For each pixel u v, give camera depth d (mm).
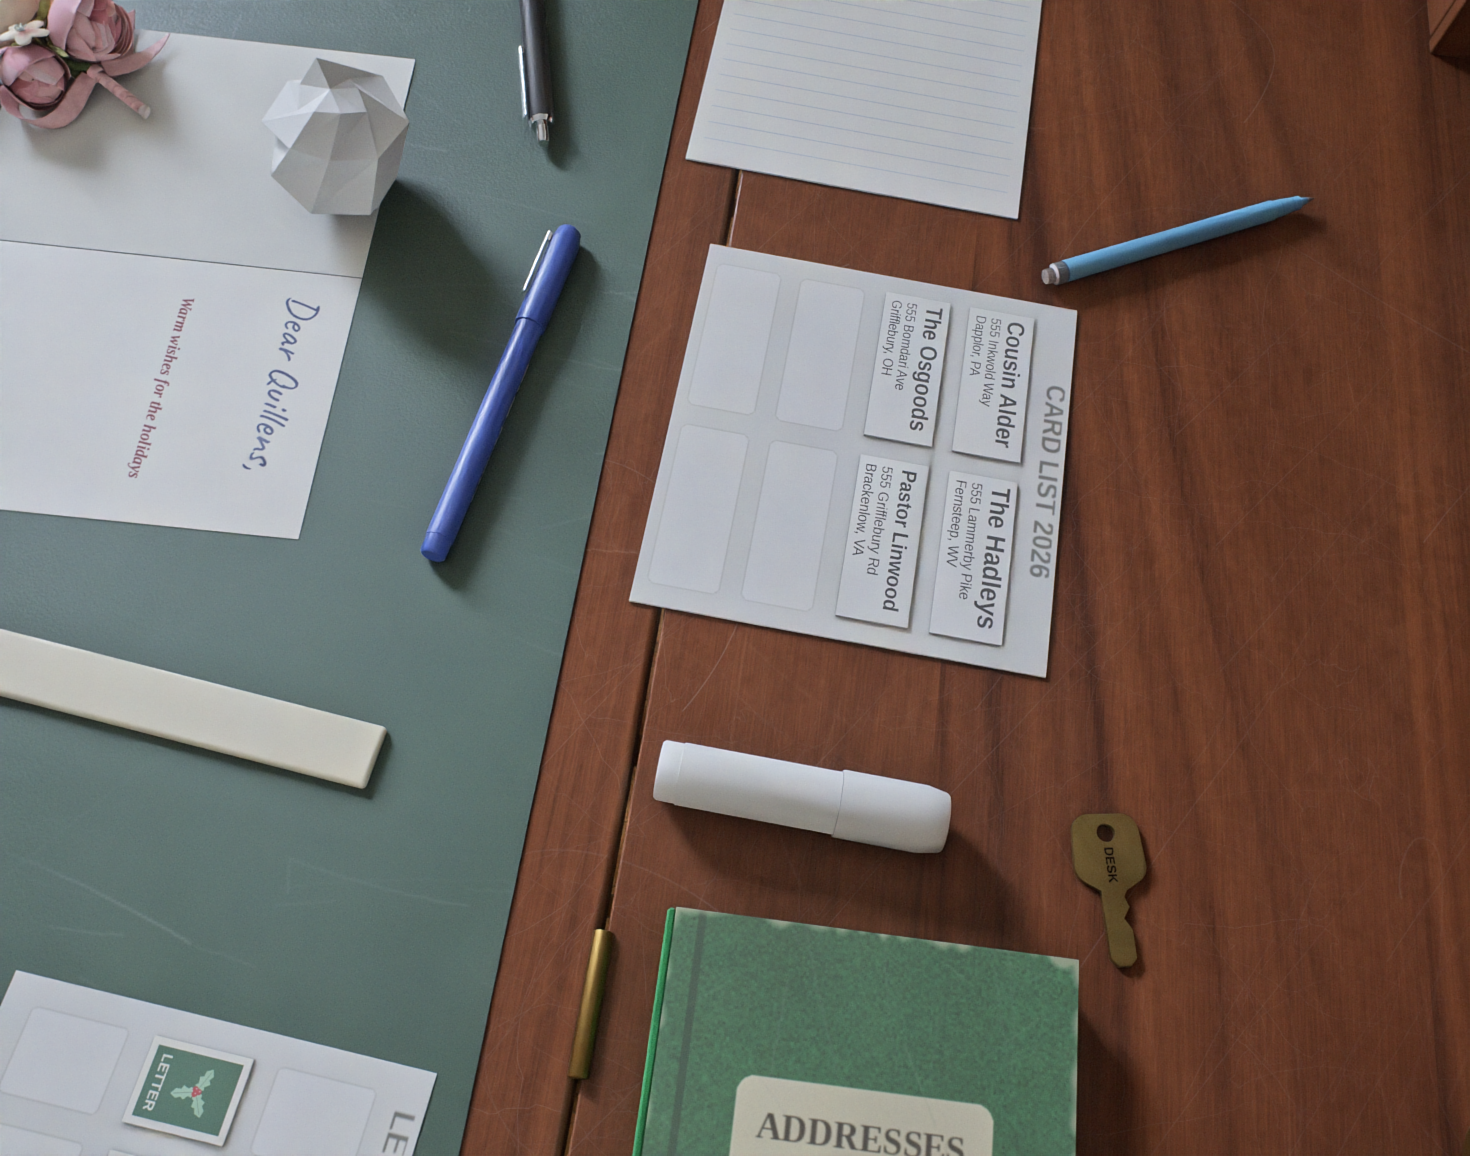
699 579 507
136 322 538
